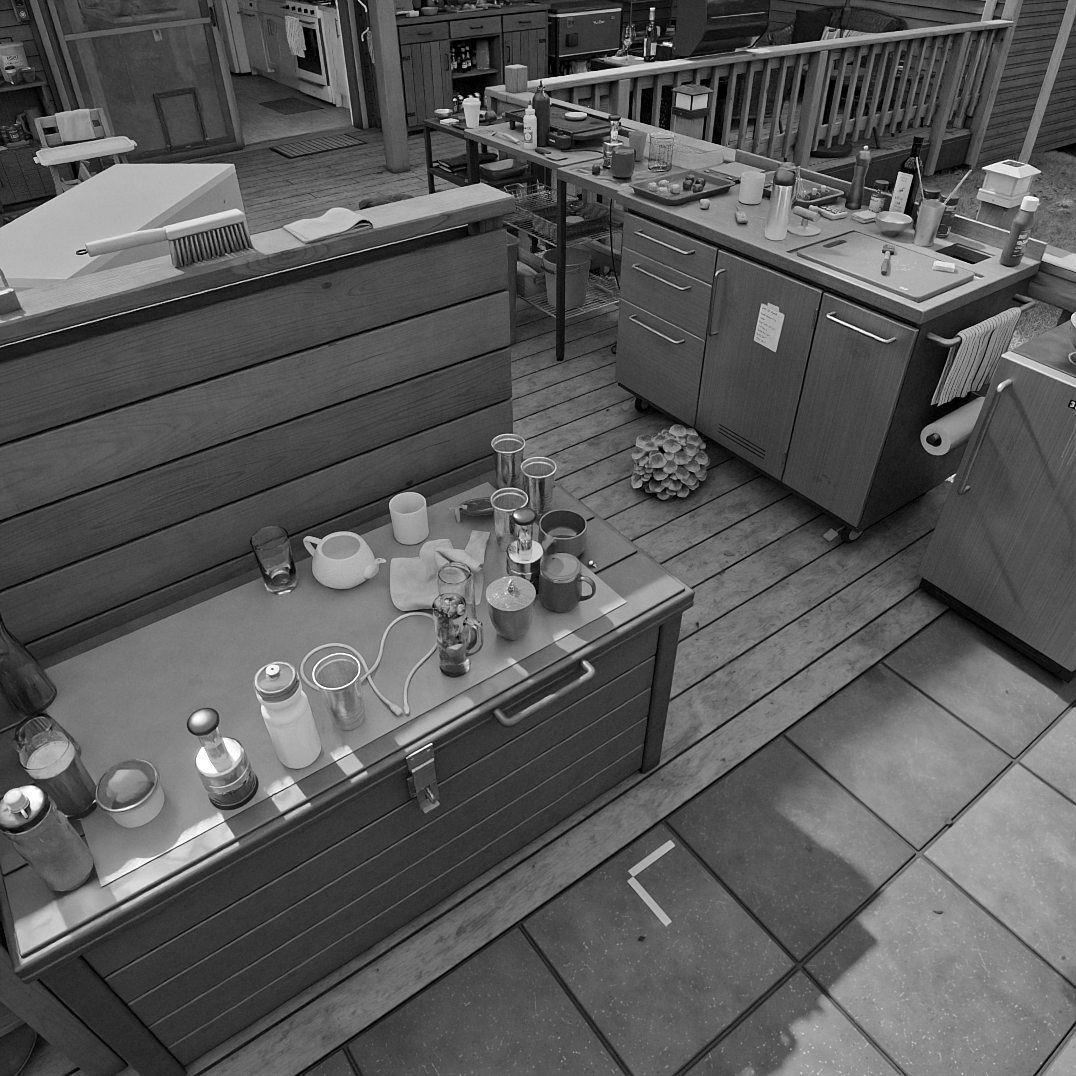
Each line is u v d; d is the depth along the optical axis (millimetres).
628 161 2936
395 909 1678
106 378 1433
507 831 1799
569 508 1887
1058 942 1705
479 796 1636
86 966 1201
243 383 1597
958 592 2372
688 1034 1588
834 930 1747
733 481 3029
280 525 1828
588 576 1704
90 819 1273
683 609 1685
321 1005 1637
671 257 2774
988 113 7019
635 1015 1618
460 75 7030
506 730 1564
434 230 1647
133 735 1400
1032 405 1977
